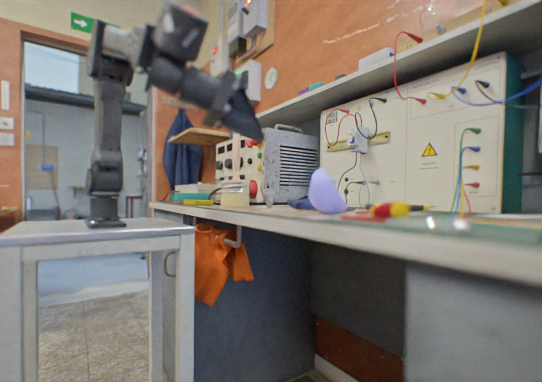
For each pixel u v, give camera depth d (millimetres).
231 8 2003
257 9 1730
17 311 503
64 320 1937
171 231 652
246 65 1857
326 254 1320
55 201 4599
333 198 530
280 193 1144
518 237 275
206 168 2632
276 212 607
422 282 327
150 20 2534
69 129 4681
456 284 298
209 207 806
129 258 3815
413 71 869
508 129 695
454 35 679
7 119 2012
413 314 336
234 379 1182
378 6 1147
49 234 530
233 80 448
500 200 678
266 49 1807
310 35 1475
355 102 1025
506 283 264
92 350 1573
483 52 751
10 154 2034
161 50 422
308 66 1487
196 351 1087
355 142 939
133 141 5220
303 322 1388
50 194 4561
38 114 4455
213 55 2290
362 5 1210
